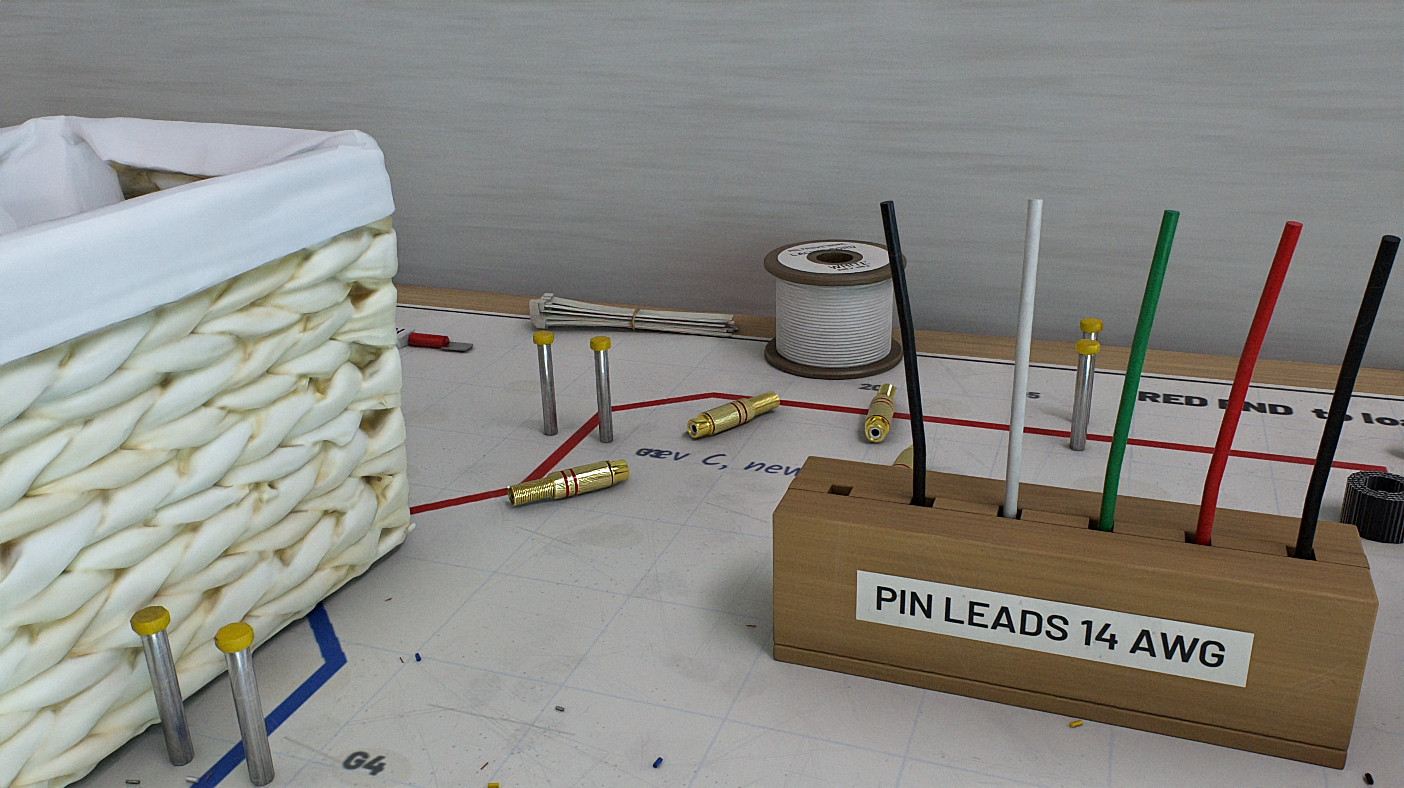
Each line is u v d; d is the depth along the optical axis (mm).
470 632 374
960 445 489
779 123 635
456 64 689
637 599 389
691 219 674
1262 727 309
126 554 312
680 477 470
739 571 403
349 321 378
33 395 278
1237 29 546
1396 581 386
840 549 333
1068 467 467
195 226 309
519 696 343
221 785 313
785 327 571
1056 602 315
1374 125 542
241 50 736
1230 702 309
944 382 552
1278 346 590
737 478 467
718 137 650
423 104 706
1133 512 330
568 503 452
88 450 298
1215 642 304
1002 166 604
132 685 317
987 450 484
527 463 486
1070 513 331
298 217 341
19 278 268
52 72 794
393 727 332
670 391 553
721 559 410
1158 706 317
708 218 670
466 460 490
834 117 624
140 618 304
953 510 335
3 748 289
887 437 498
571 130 679
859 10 600
